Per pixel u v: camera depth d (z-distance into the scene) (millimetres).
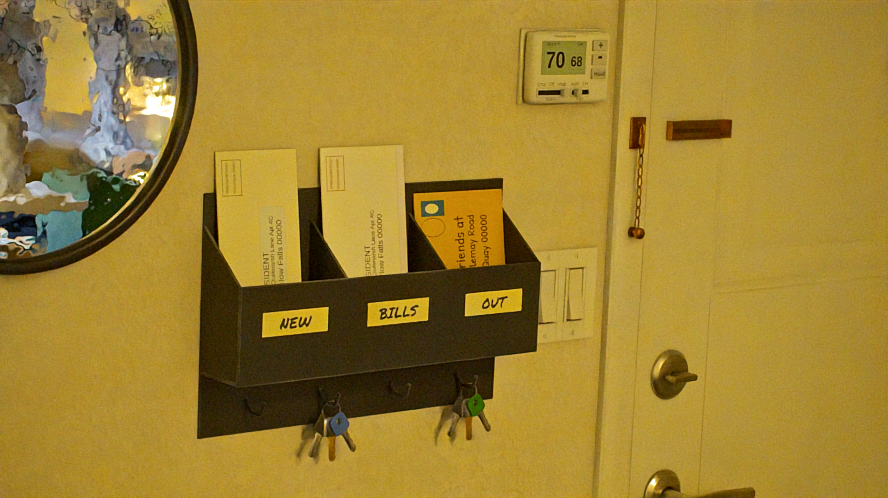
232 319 2218
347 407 2408
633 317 2668
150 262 2219
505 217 2505
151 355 2236
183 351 2261
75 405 2186
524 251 2482
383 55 2373
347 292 2290
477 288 2407
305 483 2390
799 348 2895
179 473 2280
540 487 2622
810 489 2953
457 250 2462
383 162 2386
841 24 2858
